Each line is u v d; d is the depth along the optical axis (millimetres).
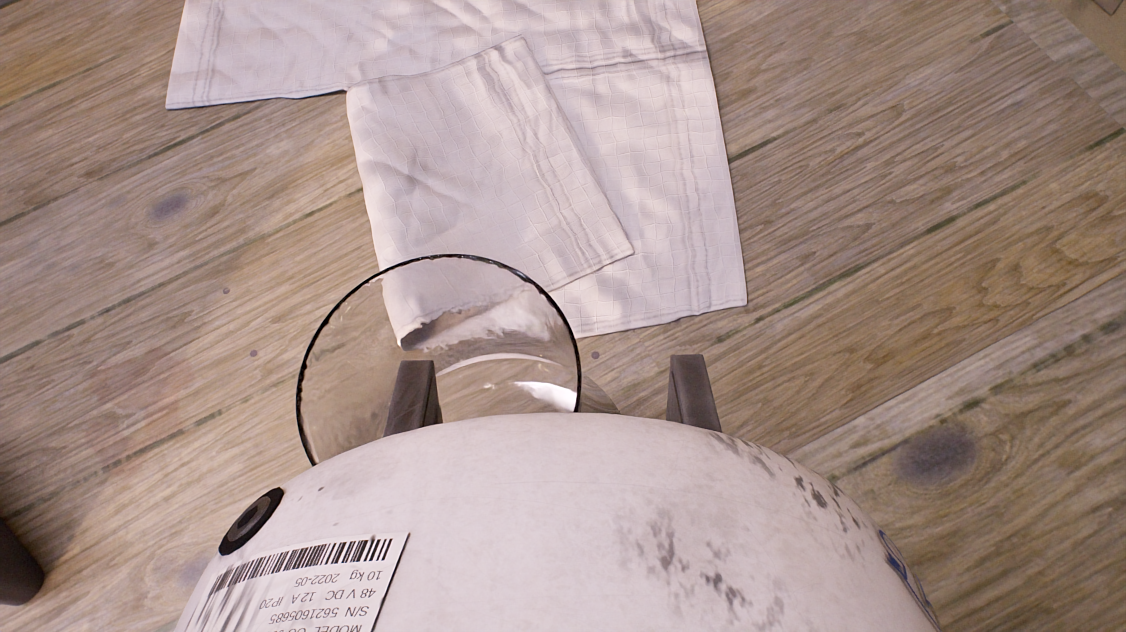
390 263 355
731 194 370
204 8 449
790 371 336
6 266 394
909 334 337
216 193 400
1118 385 321
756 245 360
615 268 360
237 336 367
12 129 429
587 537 64
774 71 398
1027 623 291
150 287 382
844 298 346
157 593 324
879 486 315
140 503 340
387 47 425
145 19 453
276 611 64
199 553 329
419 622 59
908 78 388
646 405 336
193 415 353
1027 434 317
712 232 363
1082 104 374
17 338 377
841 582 67
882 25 403
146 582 326
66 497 344
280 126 413
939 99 382
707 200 370
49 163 418
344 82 415
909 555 304
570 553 63
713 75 400
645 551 63
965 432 320
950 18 400
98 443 352
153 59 440
